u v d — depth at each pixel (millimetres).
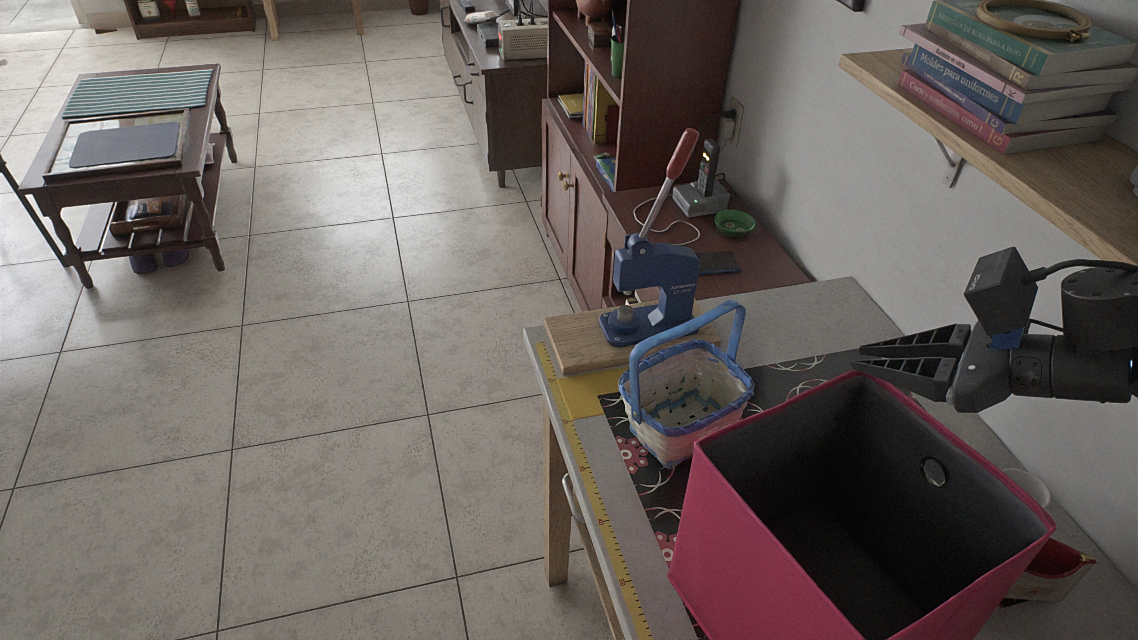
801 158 1690
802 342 1409
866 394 965
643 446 1206
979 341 695
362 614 1829
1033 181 878
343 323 2639
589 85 2370
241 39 4617
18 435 2227
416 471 2159
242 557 1939
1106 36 903
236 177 3374
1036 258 1117
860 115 1464
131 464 2155
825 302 1502
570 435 1225
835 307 1490
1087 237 805
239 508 2051
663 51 1856
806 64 1614
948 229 1283
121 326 2602
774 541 758
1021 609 1011
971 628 880
